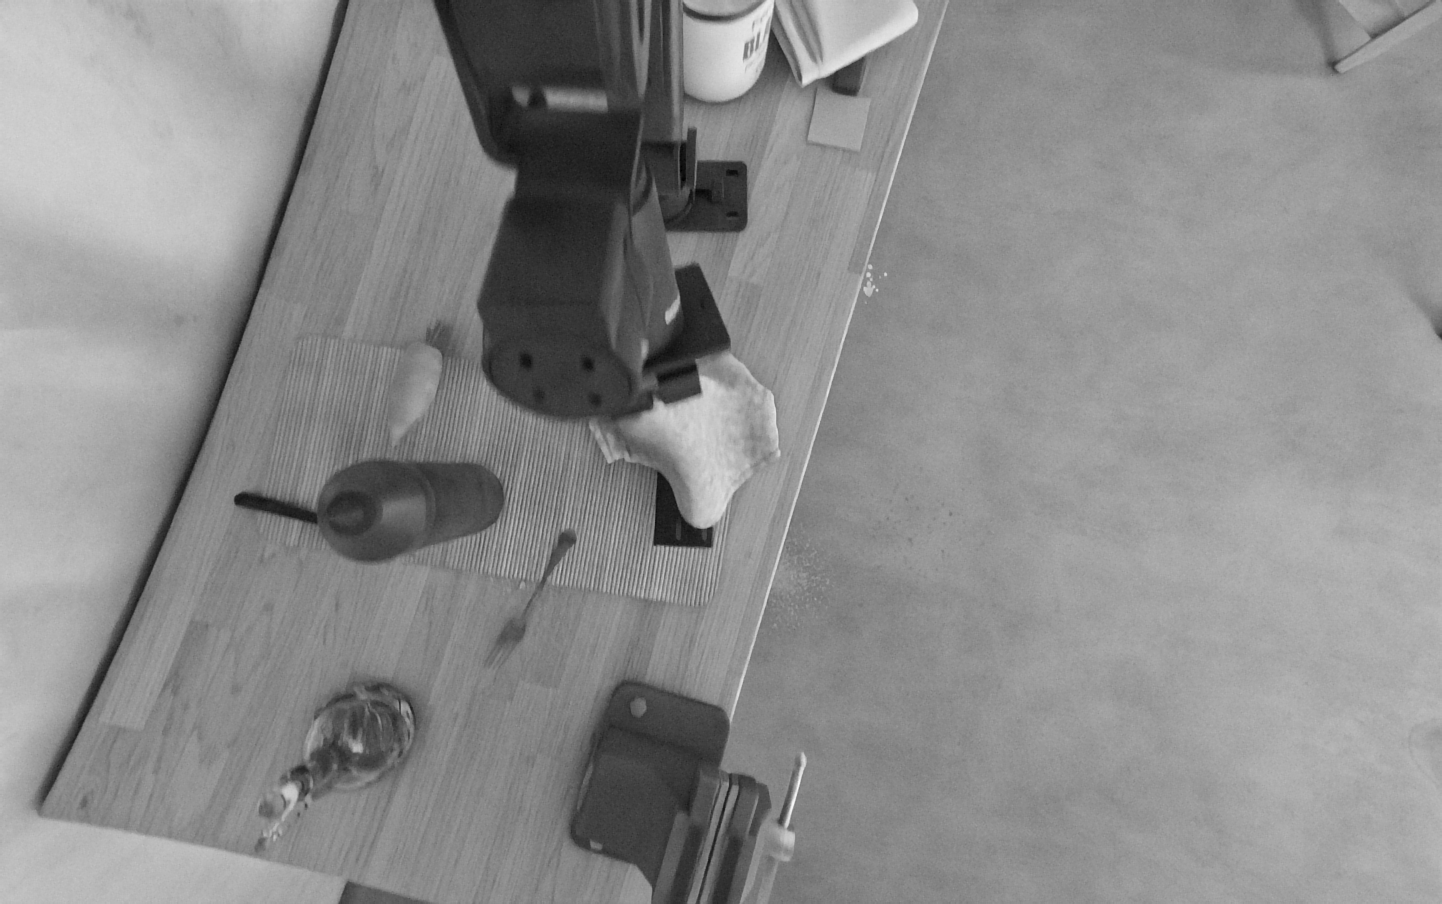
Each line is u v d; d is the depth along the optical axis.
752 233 0.655
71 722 0.630
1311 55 1.599
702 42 0.569
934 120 1.589
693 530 0.628
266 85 0.609
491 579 0.636
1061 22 1.602
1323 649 1.531
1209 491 1.548
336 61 0.661
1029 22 1.602
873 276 1.569
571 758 0.628
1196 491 1.547
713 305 0.346
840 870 1.498
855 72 0.650
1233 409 1.558
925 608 1.529
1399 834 1.513
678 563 0.634
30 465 0.514
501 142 0.235
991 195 1.580
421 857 0.623
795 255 0.655
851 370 1.556
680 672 0.633
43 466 0.523
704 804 0.505
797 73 0.640
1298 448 1.554
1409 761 1.521
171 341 0.588
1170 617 1.532
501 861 0.623
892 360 1.558
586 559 0.633
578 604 0.635
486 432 0.639
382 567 0.636
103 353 0.536
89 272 0.509
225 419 0.642
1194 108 1.593
